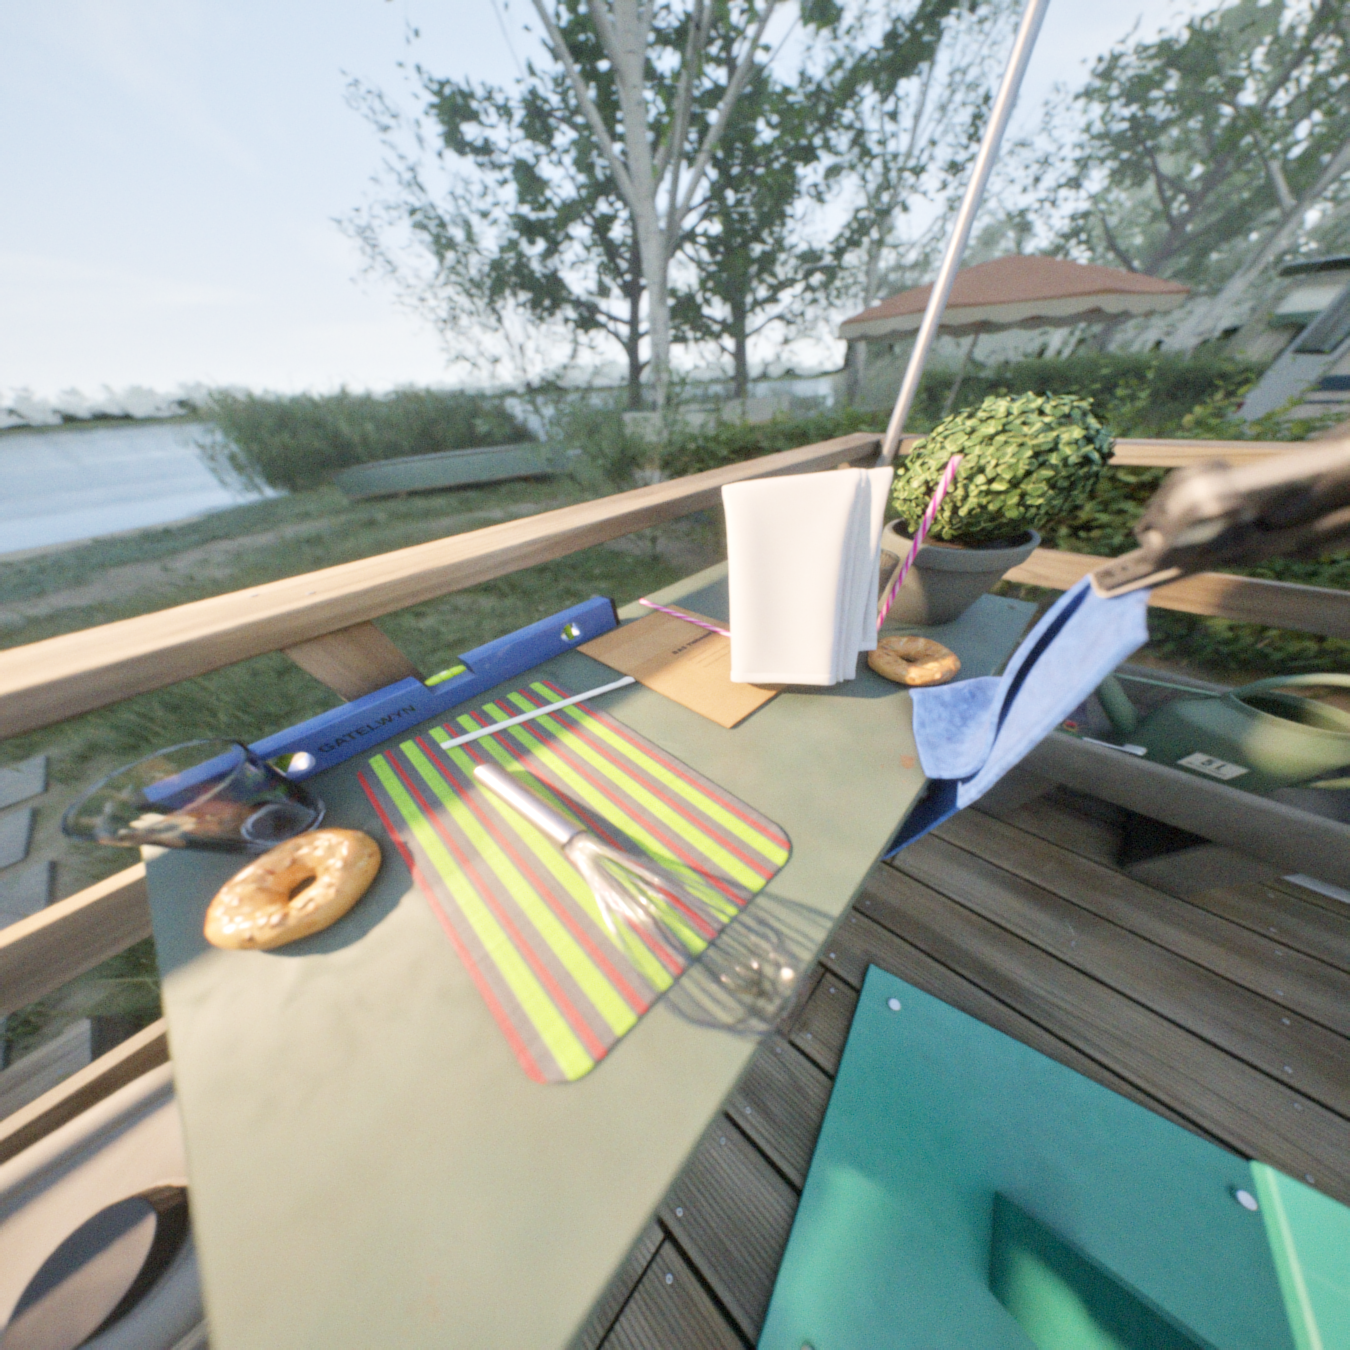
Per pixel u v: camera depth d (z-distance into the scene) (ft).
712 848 0.893
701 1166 1.850
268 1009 0.702
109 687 0.830
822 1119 1.946
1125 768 2.189
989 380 24.739
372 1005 0.698
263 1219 0.521
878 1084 2.006
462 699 1.361
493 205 26.514
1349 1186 1.715
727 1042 0.636
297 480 24.855
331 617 1.041
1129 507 5.534
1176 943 2.446
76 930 1.110
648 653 1.531
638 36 10.920
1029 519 1.177
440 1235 0.504
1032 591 9.051
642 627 1.695
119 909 1.156
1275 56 58.099
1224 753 2.098
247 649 0.955
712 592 1.961
